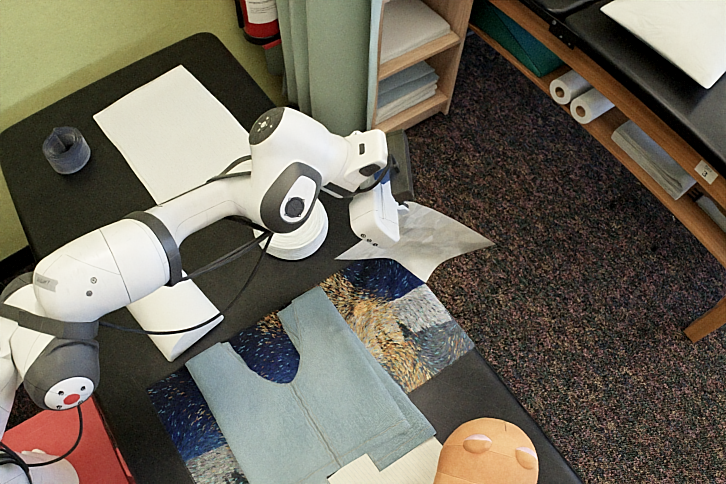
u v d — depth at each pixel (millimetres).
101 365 1141
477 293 2046
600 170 2323
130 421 1085
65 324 656
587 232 2172
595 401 1844
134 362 1144
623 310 2008
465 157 2348
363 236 885
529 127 2434
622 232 2173
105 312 699
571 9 1726
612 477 1716
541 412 1831
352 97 1755
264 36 1764
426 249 1218
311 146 789
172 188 1351
